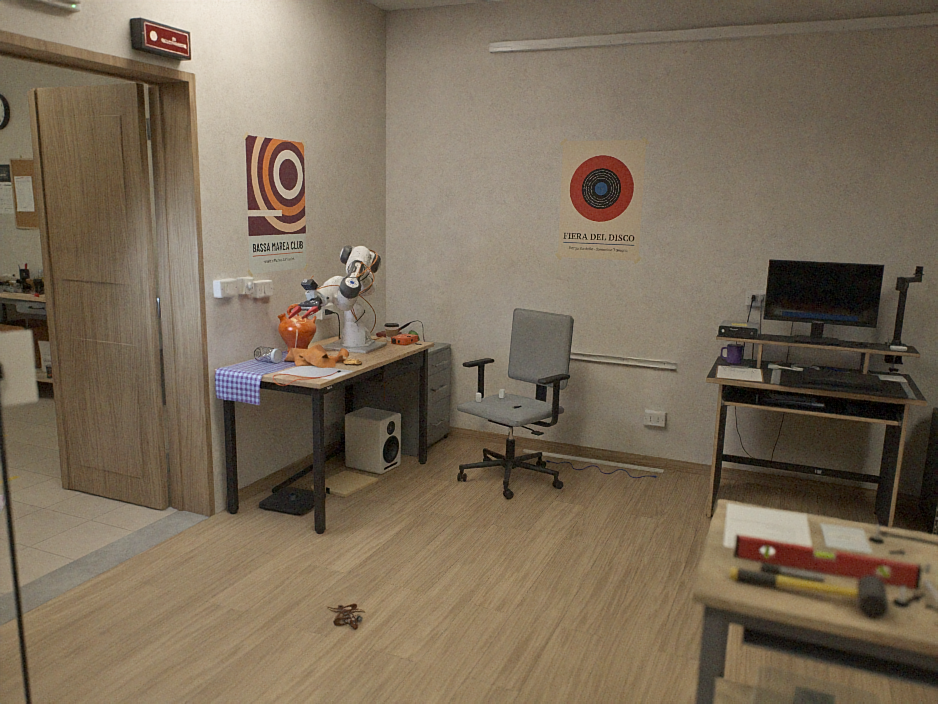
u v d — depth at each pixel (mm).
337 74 4458
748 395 3934
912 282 3745
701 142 4262
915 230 3921
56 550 3423
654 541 3654
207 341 3677
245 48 3718
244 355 3939
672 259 4436
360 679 2551
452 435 5218
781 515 2113
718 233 4310
